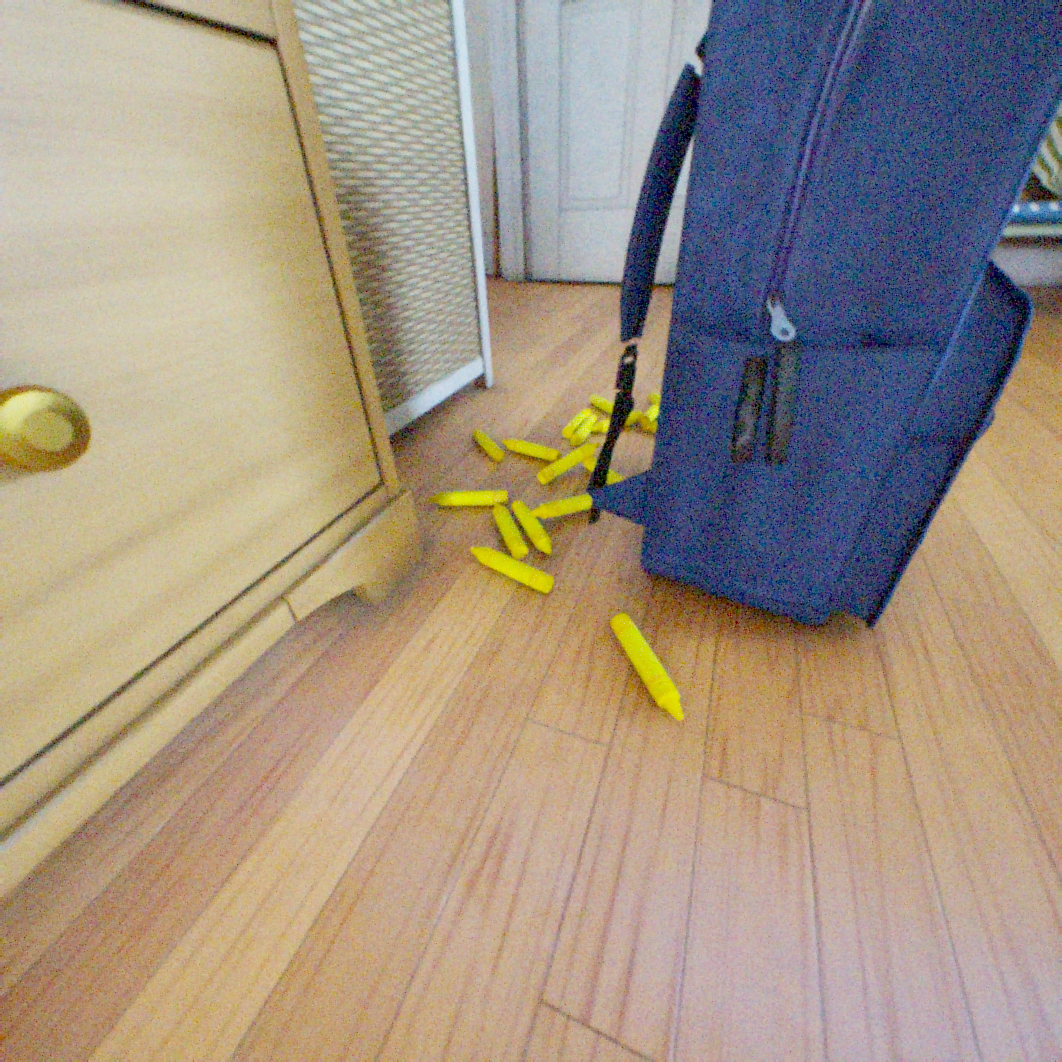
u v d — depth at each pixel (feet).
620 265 5.601
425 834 0.880
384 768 0.985
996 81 0.633
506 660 1.201
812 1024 0.666
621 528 1.650
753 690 1.106
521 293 5.530
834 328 0.870
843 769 0.952
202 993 0.714
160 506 0.784
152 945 0.762
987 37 0.622
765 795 0.916
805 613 1.167
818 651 1.191
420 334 2.190
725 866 0.823
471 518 1.732
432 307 2.237
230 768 0.996
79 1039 0.679
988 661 1.150
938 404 0.889
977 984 0.694
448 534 1.655
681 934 0.751
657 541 1.295
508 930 0.762
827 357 0.872
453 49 2.031
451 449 2.207
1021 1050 0.640
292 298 0.943
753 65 0.739
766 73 0.739
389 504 1.360
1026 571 1.404
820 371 0.891
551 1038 0.664
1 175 0.553
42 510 0.644
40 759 0.701
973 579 1.384
